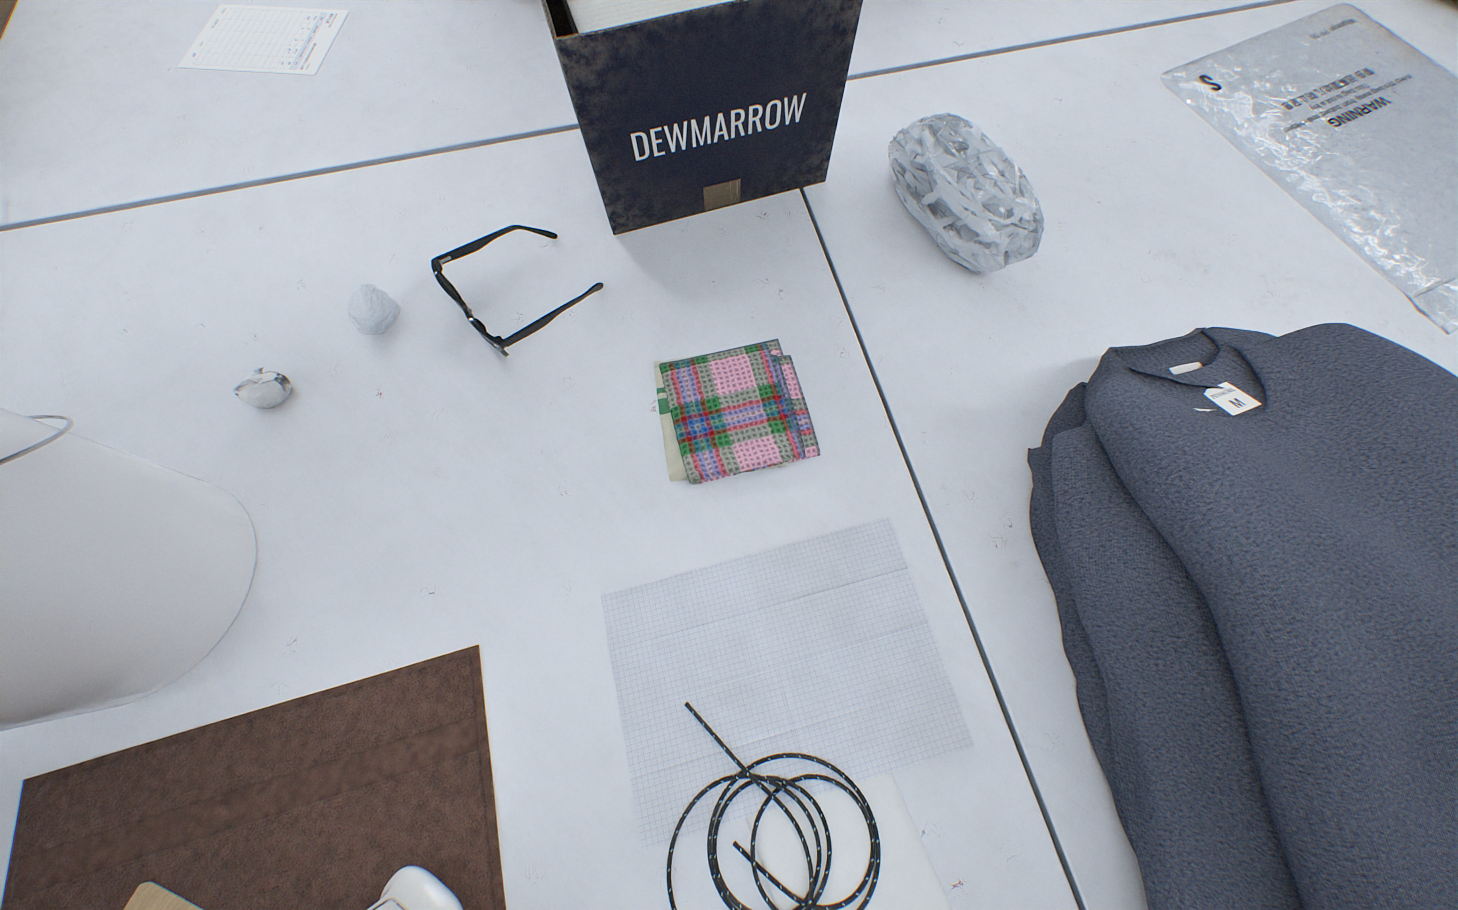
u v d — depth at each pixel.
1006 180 0.587
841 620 0.472
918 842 0.413
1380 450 0.394
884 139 0.688
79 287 0.605
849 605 0.477
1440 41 0.756
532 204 0.649
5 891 0.400
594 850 0.411
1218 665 0.365
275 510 0.510
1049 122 0.698
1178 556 0.374
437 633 0.469
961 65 0.739
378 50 0.753
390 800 0.421
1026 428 0.540
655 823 0.417
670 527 0.503
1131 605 0.388
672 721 0.443
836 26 0.482
